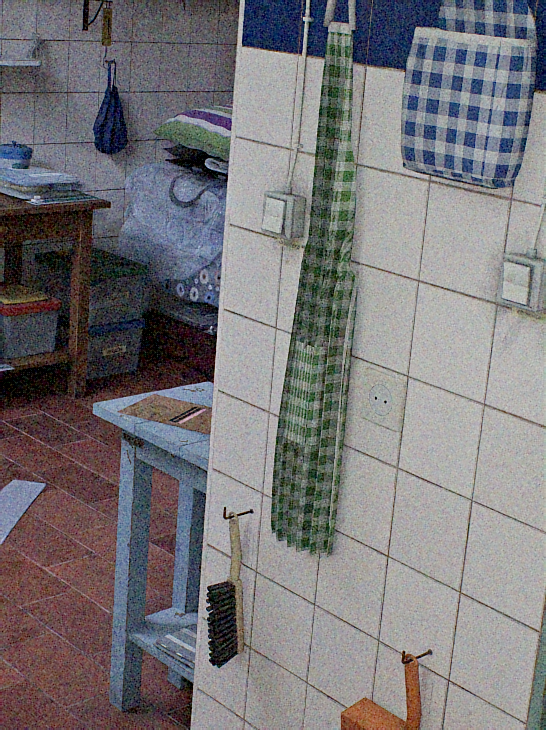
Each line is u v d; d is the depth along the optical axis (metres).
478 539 2.023
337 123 2.061
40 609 3.469
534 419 1.913
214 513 2.498
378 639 2.219
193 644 2.906
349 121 2.051
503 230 1.907
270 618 2.418
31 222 4.743
